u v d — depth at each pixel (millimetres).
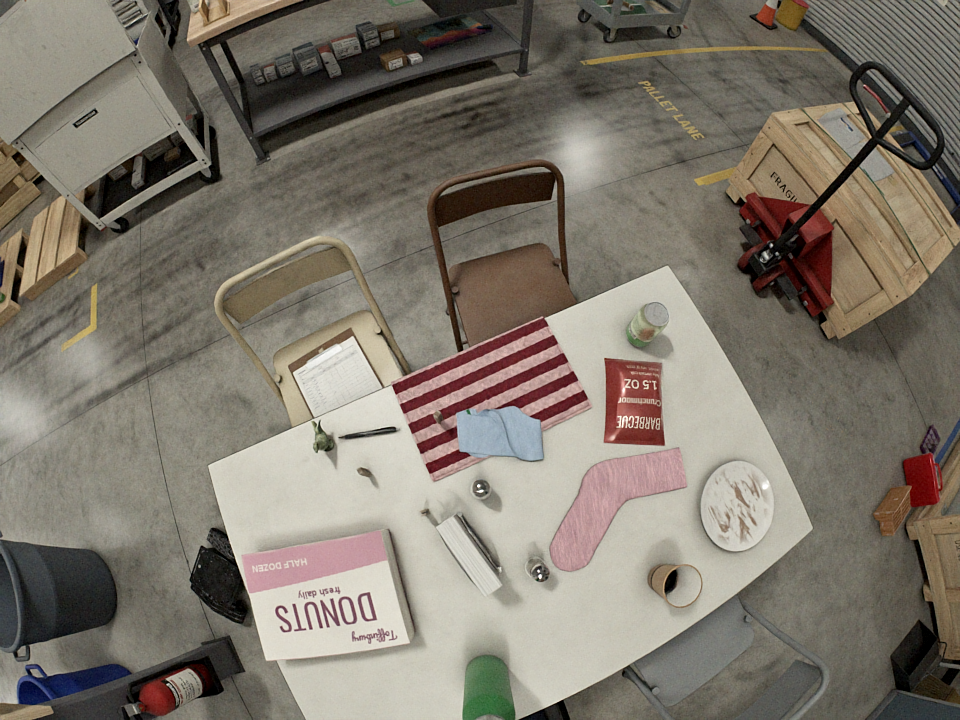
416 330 1744
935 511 1248
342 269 1118
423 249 1882
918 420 1559
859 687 1099
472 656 704
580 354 920
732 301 1794
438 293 1803
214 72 1511
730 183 1936
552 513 804
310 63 2042
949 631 966
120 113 1373
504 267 1324
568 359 916
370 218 1948
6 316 1763
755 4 3140
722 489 804
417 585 755
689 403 879
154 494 1485
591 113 2226
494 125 2175
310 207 1982
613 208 1969
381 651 705
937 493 1227
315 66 2077
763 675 1207
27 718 293
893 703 945
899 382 1639
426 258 1865
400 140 2138
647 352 921
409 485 825
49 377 1666
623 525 792
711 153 2140
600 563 767
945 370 1656
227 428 1596
